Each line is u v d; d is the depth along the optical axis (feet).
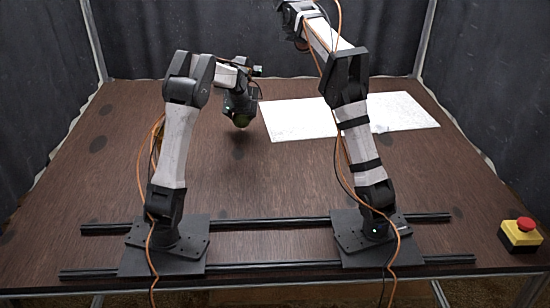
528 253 3.255
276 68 5.898
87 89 5.309
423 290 6.109
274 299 5.939
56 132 4.372
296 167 4.158
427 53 5.798
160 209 2.916
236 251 3.229
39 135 4.070
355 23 5.541
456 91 4.957
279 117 4.972
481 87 4.393
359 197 3.081
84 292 3.063
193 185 3.894
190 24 5.438
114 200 3.700
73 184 3.877
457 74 4.908
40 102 4.066
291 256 3.196
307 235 3.383
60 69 4.532
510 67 3.899
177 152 2.908
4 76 3.467
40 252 3.188
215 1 5.269
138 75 5.798
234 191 3.831
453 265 3.149
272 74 5.963
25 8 3.834
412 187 3.923
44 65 4.142
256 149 4.414
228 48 5.684
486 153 4.381
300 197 3.776
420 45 5.706
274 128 4.757
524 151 3.716
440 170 4.156
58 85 4.508
